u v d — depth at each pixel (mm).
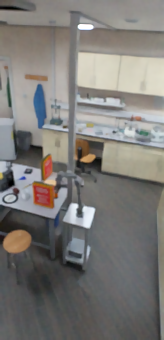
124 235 3317
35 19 2775
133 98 4419
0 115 6345
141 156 4304
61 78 4664
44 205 2566
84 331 2191
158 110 4384
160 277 2547
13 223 3413
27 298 2441
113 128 4517
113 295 2520
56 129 4574
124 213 3742
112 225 3486
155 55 3941
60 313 2324
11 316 2274
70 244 2937
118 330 2213
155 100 4309
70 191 2693
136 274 2765
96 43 4136
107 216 3659
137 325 2261
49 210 2529
